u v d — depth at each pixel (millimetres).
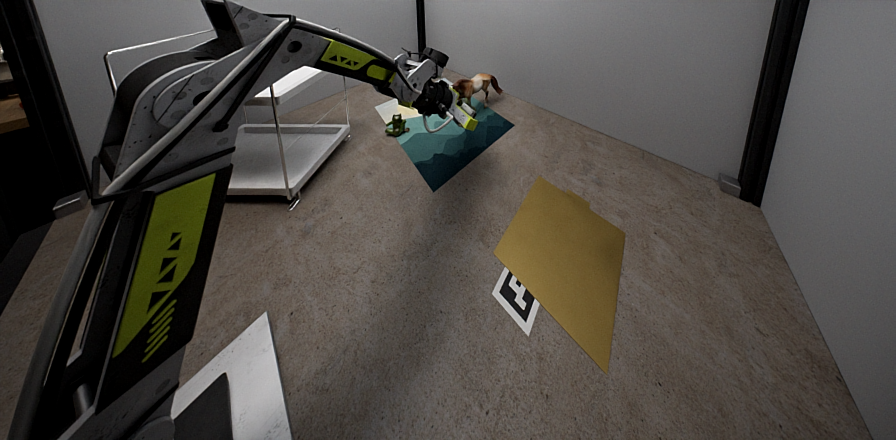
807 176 349
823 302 299
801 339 292
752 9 448
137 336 148
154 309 153
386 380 260
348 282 341
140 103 145
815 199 330
